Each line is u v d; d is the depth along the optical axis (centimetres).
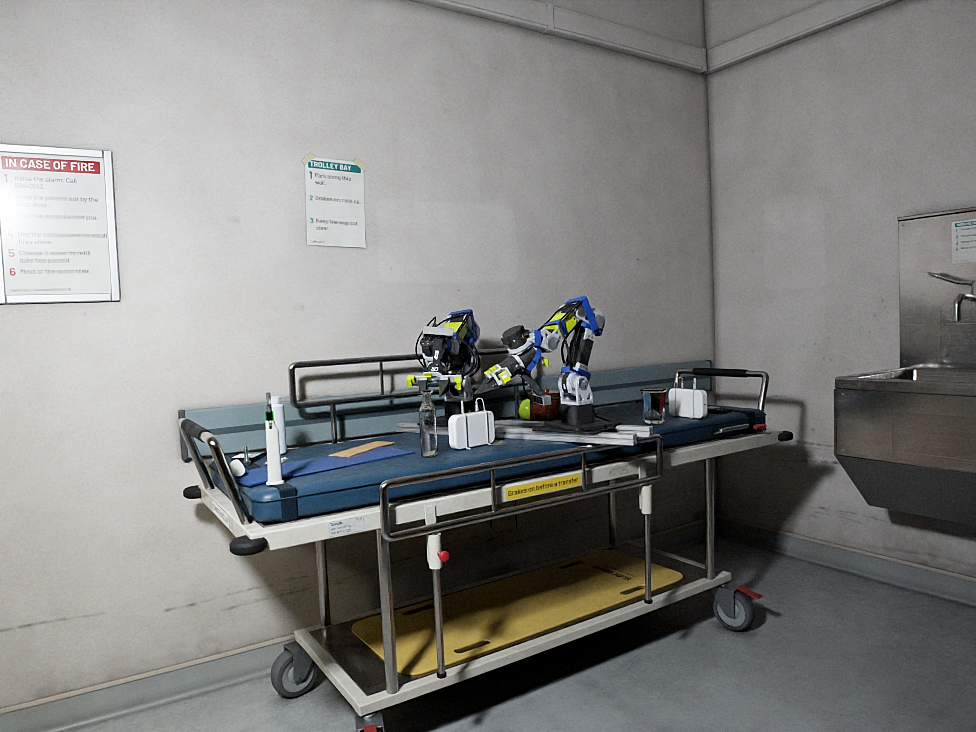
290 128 222.6
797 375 304.2
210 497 183.2
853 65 270.8
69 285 189.2
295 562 228.7
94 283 192.7
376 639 202.2
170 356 205.3
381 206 241.3
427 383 204.8
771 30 295.4
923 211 253.2
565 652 231.3
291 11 221.0
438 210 253.7
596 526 302.2
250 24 214.1
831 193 283.9
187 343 207.9
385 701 170.4
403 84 244.1
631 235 307.6
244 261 216.3
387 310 244.0
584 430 196.5
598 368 299.5
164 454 205.3
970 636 223.3
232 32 211.2
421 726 190.5
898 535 270.0
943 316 243.1
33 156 182.9
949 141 243.1
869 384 222.0
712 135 332.9
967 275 235.1
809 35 284.9
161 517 205.3
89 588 194.9
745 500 332.6
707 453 226.1
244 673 220.1
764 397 256.5
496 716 194.2
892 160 261.3
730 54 314.5
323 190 229.3
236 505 152.7
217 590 215.0
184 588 209.5
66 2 185.7
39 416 186.8
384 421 242.5
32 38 181.7
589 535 300.2
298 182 224.8
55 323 188.2
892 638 226.5
